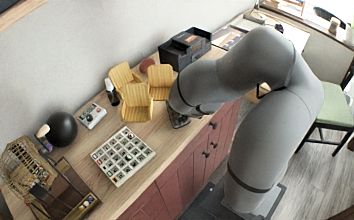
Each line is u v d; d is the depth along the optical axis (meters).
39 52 0.525
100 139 0.667
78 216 0.476
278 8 1.501
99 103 0.769
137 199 0.636
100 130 0.690
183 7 0.957
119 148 0.638
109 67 0.802
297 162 1.505
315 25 1.368
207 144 0.955
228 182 0.331
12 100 0.512
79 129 0.697
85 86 0.750
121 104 0.712
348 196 1.236
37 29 0.480
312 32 1.388
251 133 0.231
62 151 0.642
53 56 0.576
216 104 0.462
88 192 0.537
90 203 0.516
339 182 1.332
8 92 0.488
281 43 0.254
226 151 1.418
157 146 0.642
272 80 0.277
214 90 0.363
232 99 0.389
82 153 0.635
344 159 1.454
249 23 1.394
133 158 0.606
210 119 0.808
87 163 0.612
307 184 1.376
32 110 0.595
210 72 0.355
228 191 0.349
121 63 0.767
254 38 0.266
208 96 0.370
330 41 1.311
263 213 0.519
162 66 0.745
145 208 0.734
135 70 0.876
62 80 0.650
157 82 0.782
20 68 0.493
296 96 0.238
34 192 0.363
